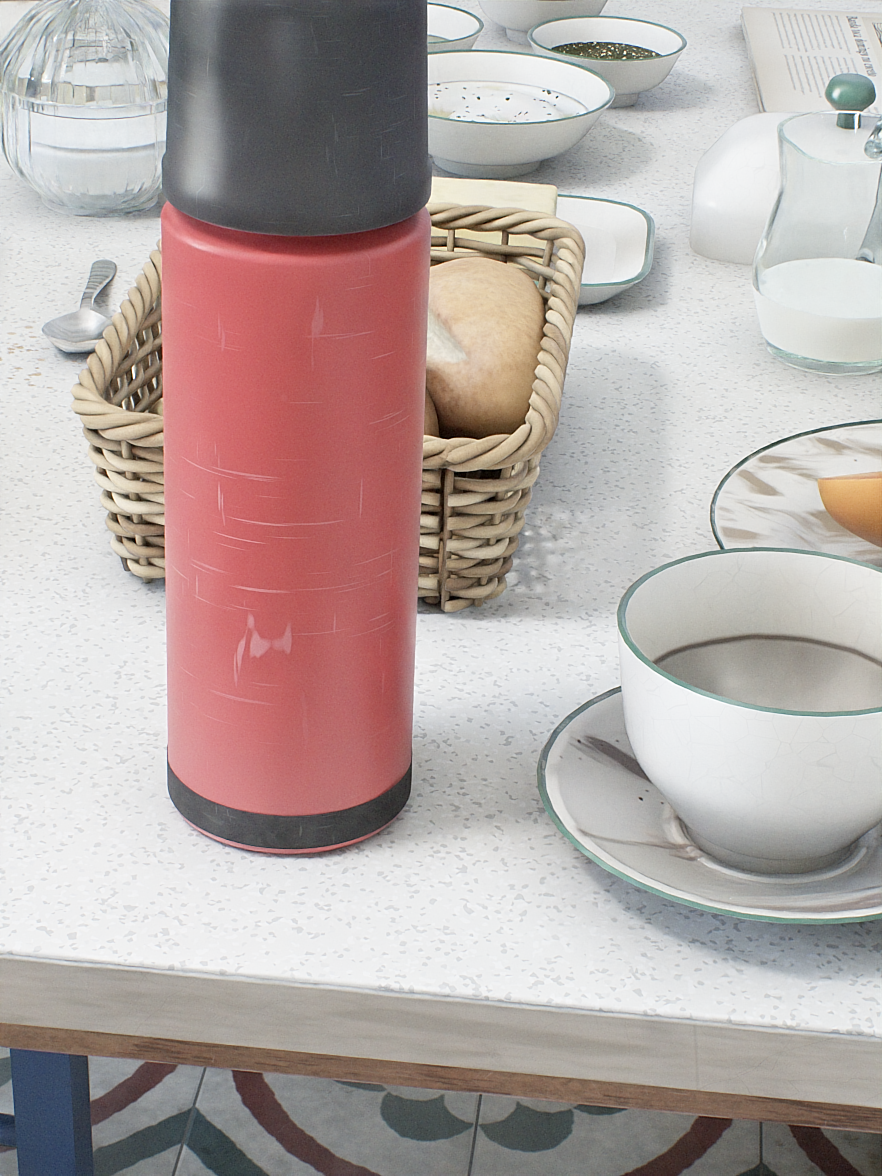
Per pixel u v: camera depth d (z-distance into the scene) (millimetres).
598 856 761
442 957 750
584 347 1157
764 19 1599
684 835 797
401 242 716
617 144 1411
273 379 718
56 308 1174
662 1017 732
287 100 684
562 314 993
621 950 756
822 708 824
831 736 731
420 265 727
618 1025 734
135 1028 752
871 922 773
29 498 1003
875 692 815
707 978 745
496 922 766
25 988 750
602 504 1017
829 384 1130
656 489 1031
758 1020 730
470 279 1014
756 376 1135
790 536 966
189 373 730
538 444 895
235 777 781
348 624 758
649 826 799
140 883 777
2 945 747
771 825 752
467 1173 1798
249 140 690
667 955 755
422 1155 1812
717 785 749
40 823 803
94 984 746
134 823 805
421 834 806
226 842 794
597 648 915
